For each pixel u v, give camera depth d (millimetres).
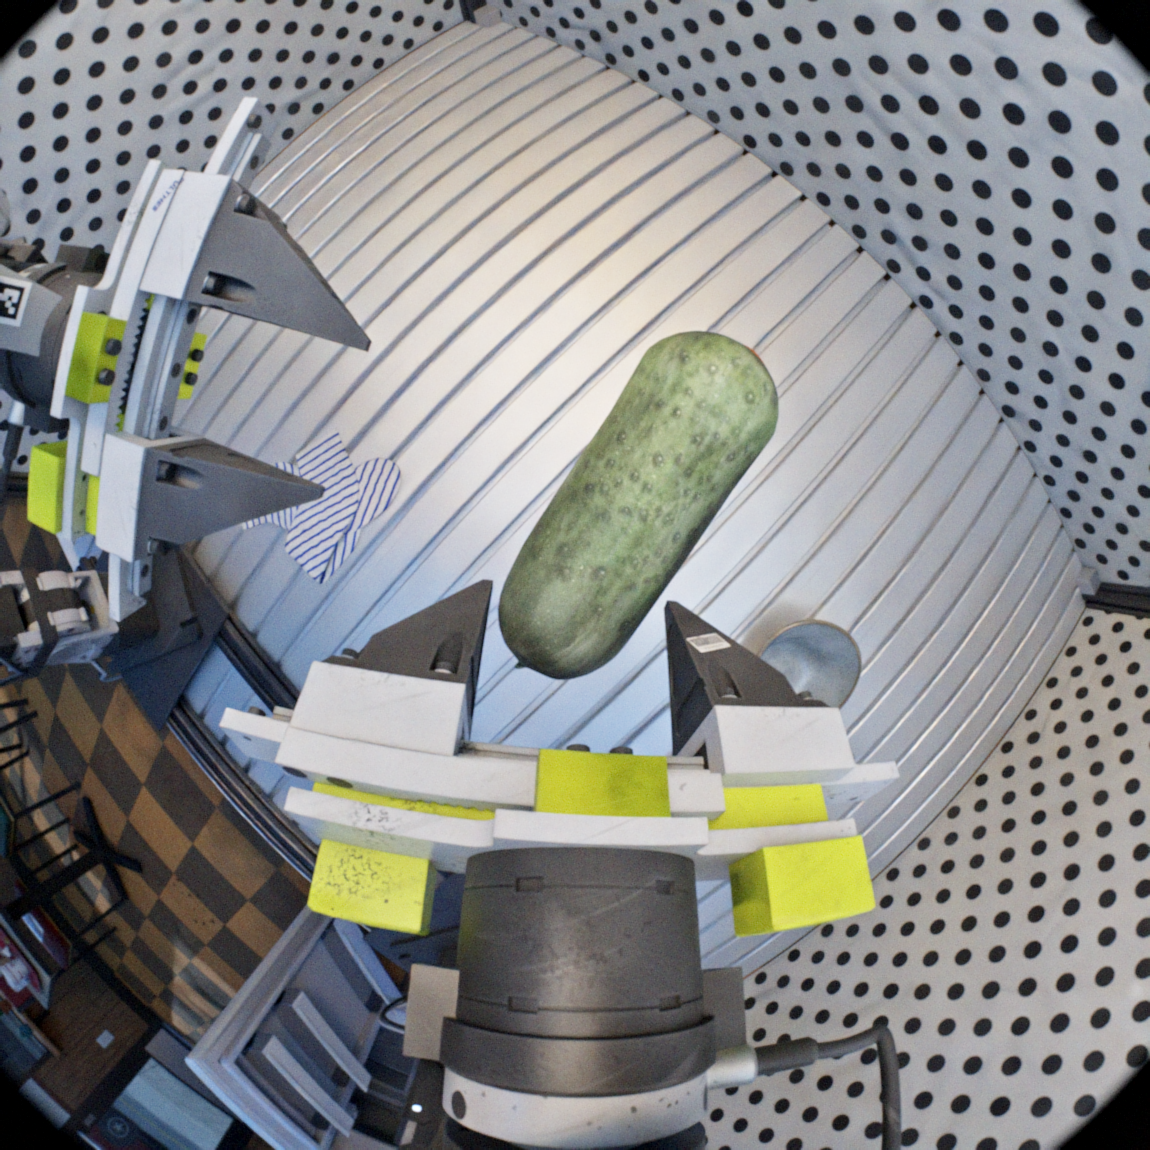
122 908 1362
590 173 434
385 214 442
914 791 458
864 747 457
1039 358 319
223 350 458
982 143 201
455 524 472
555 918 76
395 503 461
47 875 1409
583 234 436
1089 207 159
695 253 433
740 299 436
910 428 446
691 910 86
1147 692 275
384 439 457
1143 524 293
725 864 105
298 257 117
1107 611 391
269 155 431
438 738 108
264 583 472
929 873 405
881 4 151
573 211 435
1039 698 433
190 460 126
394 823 91
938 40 148
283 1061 608
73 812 1334
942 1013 246
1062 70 90
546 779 94
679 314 439
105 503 118
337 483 457
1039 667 442
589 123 425
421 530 461
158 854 1307
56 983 1045
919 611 446
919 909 376
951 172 251
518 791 100
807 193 416
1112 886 191
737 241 430
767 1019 398
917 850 447
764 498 447
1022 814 349
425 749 105
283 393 458
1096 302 214
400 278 446
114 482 116
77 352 91
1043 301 269
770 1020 393
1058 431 354
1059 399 327
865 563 446
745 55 291
